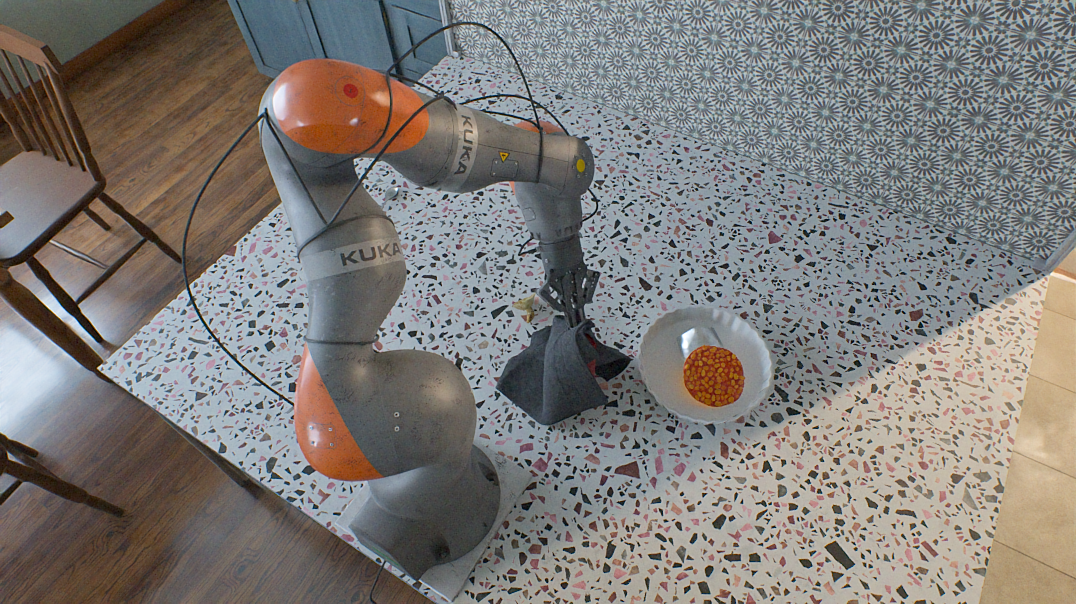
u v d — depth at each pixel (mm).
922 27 1314
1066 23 1182
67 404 2180
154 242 2389
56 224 2036
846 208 1659
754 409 1348
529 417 1349
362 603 1809
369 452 870
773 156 1724
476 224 1654
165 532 1931
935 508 1224
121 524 1947
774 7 1441
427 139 936
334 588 1833
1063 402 2108
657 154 1785
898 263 1555
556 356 1259
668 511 1233
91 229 2628
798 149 1669
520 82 1976
